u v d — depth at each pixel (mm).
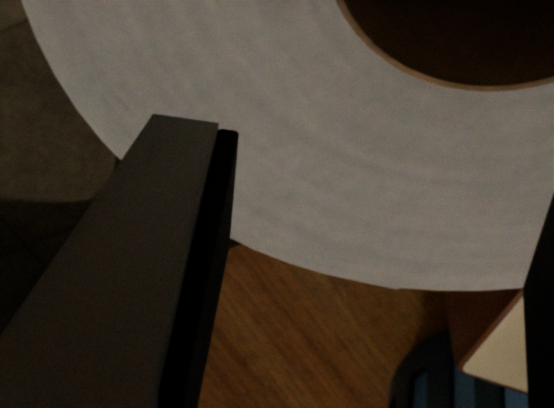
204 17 164
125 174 113
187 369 100
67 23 165
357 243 191
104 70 170
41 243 1759
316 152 179
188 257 108
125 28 165
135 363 96
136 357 96
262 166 181
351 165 181
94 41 166
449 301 279
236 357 554
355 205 186
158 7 163
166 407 99
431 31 179
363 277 196
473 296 269
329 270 195
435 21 181
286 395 572
